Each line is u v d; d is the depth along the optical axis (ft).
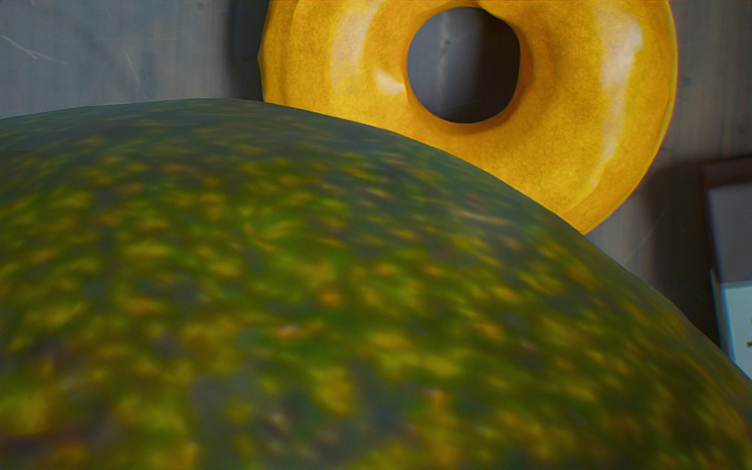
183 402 0.255
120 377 0.262
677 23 1.305
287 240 0.280
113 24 1.423
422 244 0.282
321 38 1.255
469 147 1.255
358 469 0.244
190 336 0.264
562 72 1.219
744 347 1.214
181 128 0.328
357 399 0.252
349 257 0.277
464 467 0.246
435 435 0.248
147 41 1.416
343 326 0.263
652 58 1.210
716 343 1.316
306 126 0.332
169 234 0.286
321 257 0.276
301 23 1.263
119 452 0.253
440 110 1.357
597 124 1.209
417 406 0.252
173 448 0.250
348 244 0.280
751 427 0.283
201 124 0.330
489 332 0.267
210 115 0.339
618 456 0.255
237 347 0.261
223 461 0.247
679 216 1.316
